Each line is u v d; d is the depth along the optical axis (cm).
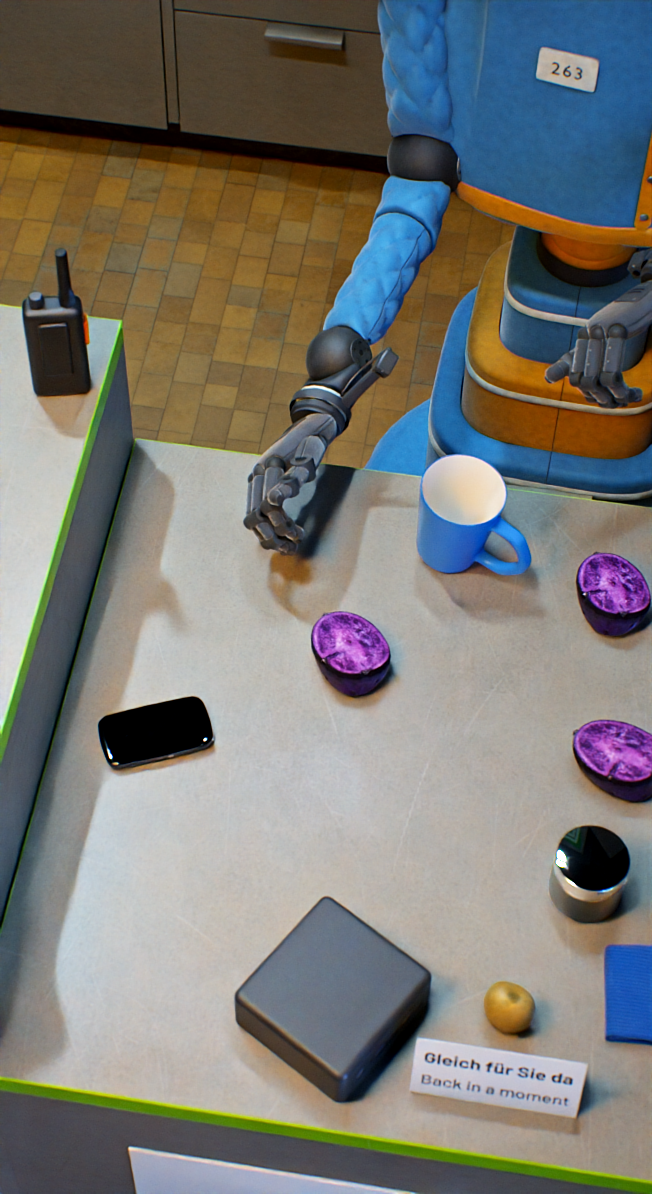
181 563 214.8
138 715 202.1
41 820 196.7
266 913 191.4
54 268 344.0
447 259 346.9
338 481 221.6
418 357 333.8
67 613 202.0
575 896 187.6
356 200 354.8
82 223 350.3
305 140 349.4
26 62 345.0
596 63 211.8
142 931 190.1
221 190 355.6
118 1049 183.3
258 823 196.9
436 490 212.6
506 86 218.4
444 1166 181.8
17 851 194.0
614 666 208.2
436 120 224.5
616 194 224.0
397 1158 182.0
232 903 191.9
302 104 342.9
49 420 201.3
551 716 204.6
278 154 359.7
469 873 194.2
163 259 345.7
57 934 189.7
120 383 213.0
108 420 209.3
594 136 219.1
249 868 194.1
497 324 260.0
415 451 298.8
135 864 194.1
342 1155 183.6
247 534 217.2
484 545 216.9
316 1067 177.5
